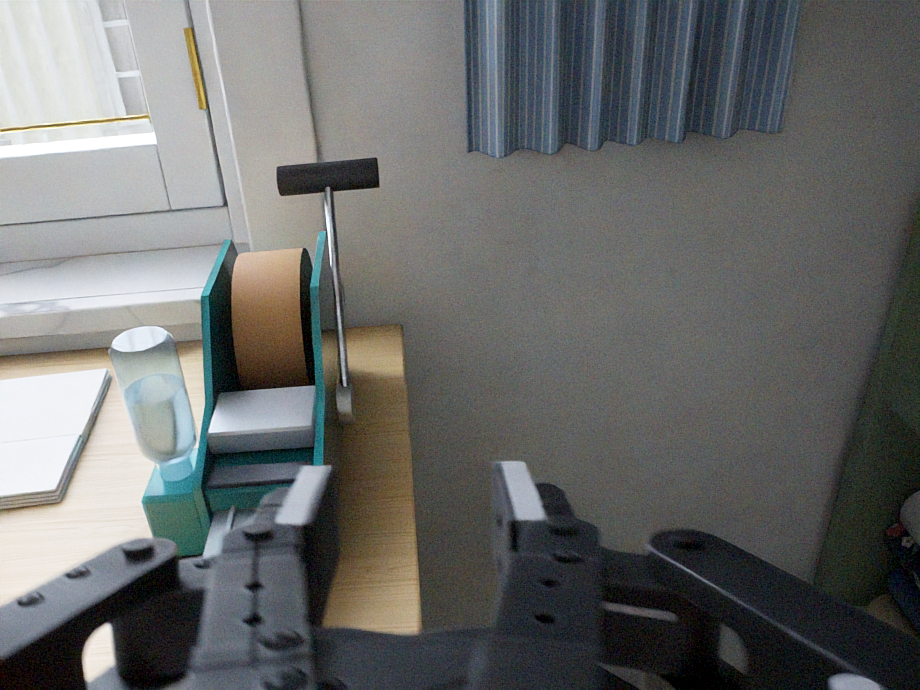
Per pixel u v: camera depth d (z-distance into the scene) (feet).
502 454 3.206
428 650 0.318
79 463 2.250
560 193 2.639
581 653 0.259
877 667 0.288
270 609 0.315
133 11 2.682
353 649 0.321
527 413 3.102
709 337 2.928
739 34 2.116
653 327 2.905
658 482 3.286
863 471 3.087
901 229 2.710
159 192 3.011
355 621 1.675
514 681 0.245
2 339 2.815
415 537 1.887
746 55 2.201
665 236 2.720
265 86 2.406
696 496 3.326
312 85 2.455
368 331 2.771
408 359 2.971
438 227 2.699
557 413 3.102
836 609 0.330
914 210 2.675
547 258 2.760
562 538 0.413
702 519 3.393
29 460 2.214
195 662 0.263
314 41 2.388
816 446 3.192
